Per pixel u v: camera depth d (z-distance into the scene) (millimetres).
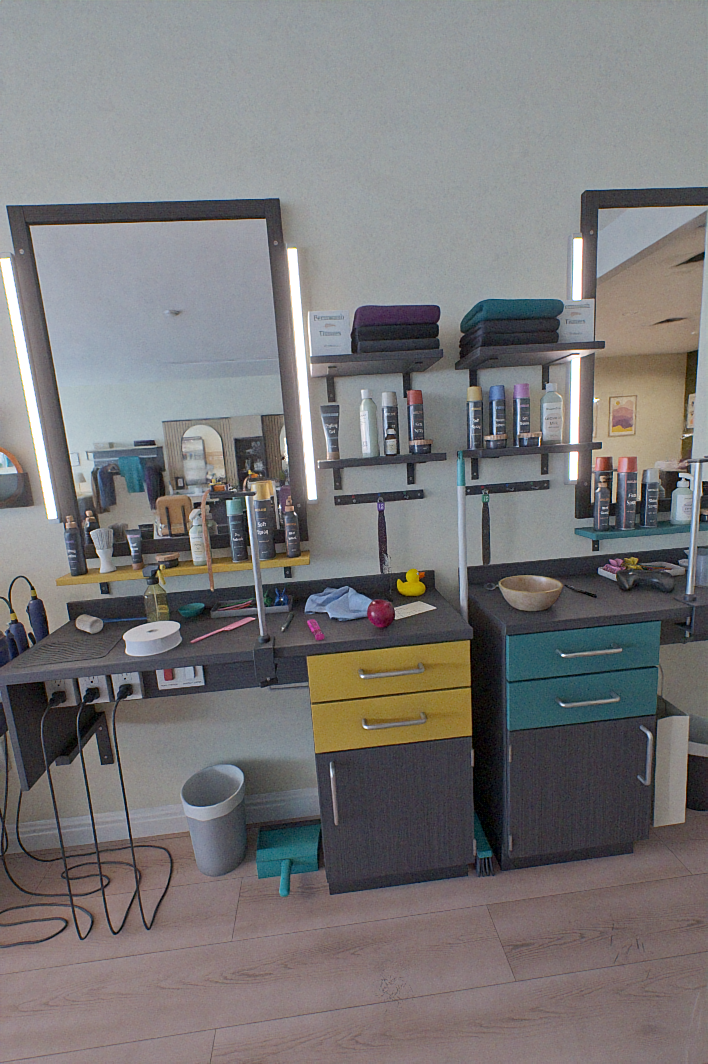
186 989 1165
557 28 1339
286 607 1427
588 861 1441
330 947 1241
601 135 1398
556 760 1301
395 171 1366
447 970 1168
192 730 1615
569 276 1443
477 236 1417
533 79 1356
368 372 1413
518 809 1319
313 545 1539
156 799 1648
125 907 1393
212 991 1156
